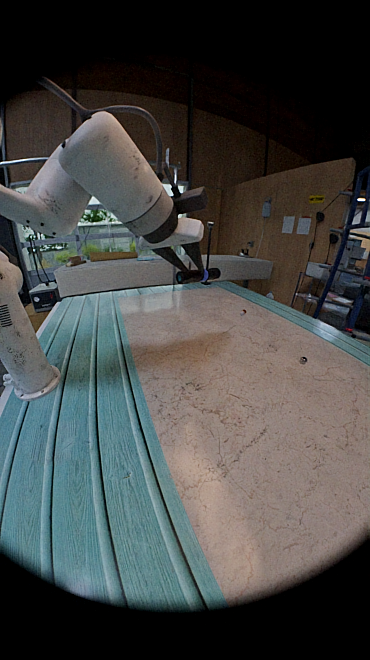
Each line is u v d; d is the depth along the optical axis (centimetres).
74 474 21.4
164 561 12.7
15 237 256.6
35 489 18.0
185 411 33.5
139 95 208.1
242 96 250.7
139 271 179.5
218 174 343.1
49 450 24.1
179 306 84.9
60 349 51.2
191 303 89.0
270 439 27.2
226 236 394.5
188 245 26.2
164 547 14.1
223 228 397.9
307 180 185.3
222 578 10.7
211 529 15.9
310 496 17.7
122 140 11.6
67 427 28.6
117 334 60.5
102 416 31.7
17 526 12.9
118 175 13.5
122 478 21.9
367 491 15.6
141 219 18.7
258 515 16.9
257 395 36.8
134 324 67.2
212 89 230.5
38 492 17.8
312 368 44.0
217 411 33.4
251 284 350.9
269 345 55.0
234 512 17.6
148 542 14.6
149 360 48.0
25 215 14.3
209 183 348.4
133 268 175.6
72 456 23.9
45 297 155.7
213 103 249.7
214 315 76.0
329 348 52.8
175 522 16.9
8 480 17.9
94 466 23.0
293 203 218.7
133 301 90.8
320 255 203.5
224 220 387.1
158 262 182.3
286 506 17.2
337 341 57.1
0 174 186.6
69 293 162.7
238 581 10.2
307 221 207.4
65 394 35.7
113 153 11.7
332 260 190.5
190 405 34.9
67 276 154.1
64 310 80.2
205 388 39.1
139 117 233.2
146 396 36.8
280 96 262.9
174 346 54.3
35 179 13.7
